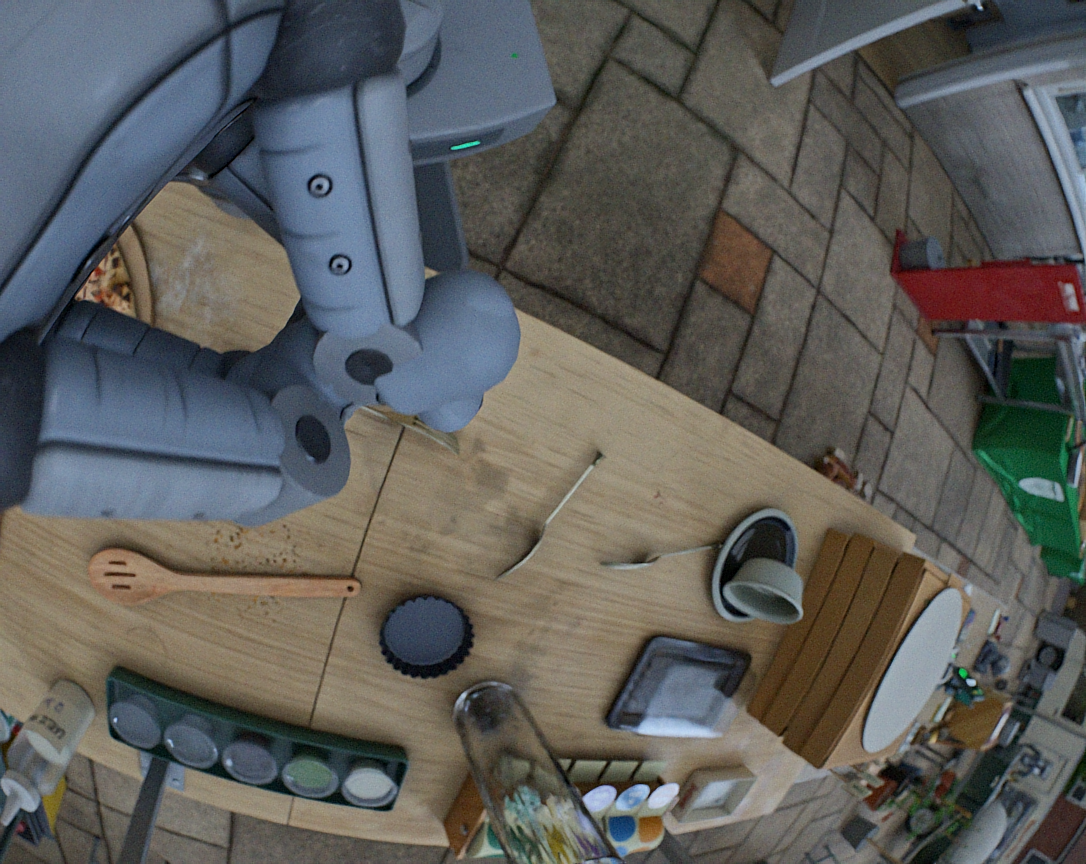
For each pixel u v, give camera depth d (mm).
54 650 329
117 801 1047
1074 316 1260
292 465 72
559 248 1380
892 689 546
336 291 68
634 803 553
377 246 65
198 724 402
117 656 364
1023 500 2894
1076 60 747
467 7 385
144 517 54
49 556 325
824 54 1265
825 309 1814
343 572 449
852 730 537
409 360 83
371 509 451
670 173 1470
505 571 509
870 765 1017
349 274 67
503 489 495
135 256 321
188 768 403
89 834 979
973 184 2100
